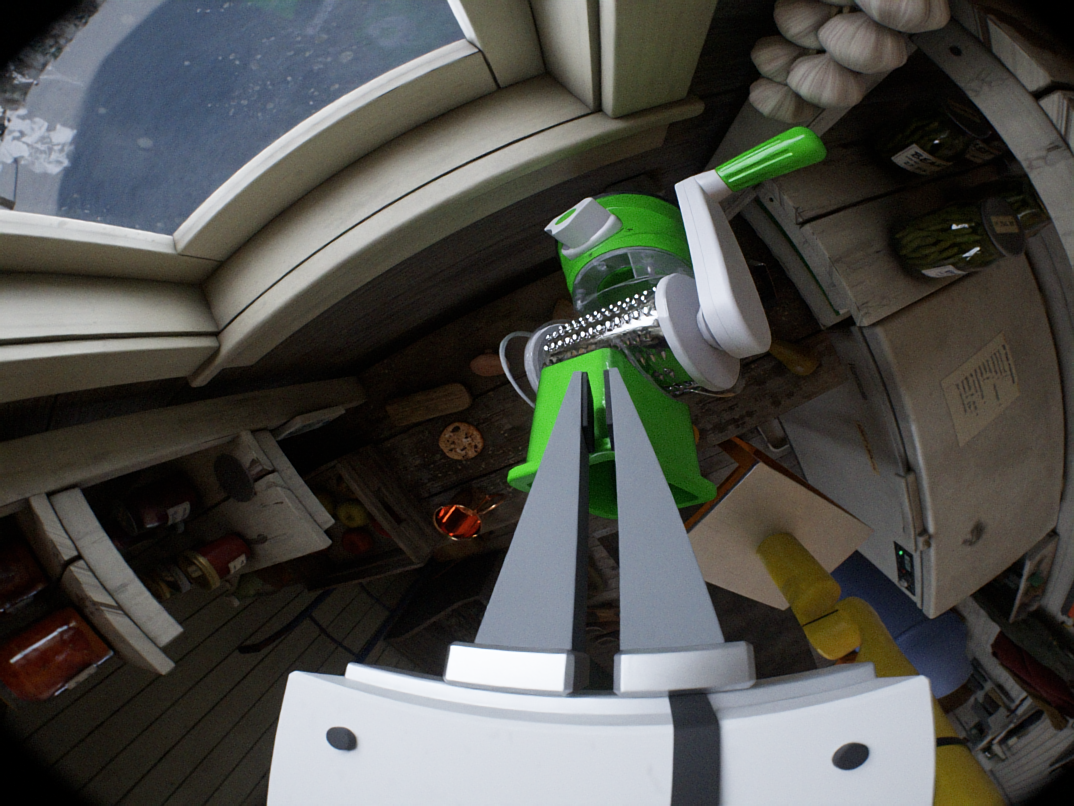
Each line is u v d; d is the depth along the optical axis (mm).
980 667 924
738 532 671
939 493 577
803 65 108
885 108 233
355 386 688
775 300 585
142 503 333
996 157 213
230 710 512
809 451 1228
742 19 122
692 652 57
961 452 554
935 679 621
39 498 130
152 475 442
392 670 69
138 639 144
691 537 682
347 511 702
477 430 698
